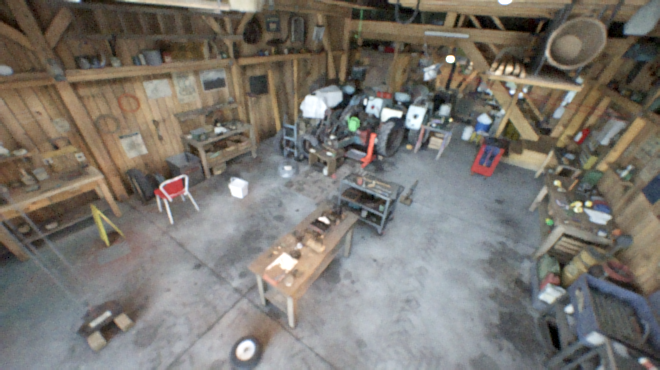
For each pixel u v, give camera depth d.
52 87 3.393
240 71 5.749
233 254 3.708
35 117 3.362
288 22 6.275
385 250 3.971
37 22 3.091
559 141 6.693
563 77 3.744
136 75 4.022
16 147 3.317
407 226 4.487
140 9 3.730
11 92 3.119
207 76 5.138
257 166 5.935
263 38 5.950
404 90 8.049
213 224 4.208
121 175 4.477
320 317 3.003
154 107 4.527
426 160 6.808
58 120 3.553
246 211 4.543
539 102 9.078
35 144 3.453
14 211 3.119
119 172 4.433
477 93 9.989
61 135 3.639
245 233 4.082
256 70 6.114
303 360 2.612
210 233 4.031
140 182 4.198
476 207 5.117
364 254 3.873
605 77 5.713
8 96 3.111
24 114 3.272
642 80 4.453
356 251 3.914
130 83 4.101
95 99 3.808
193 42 4.680
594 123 5.576
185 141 5.155
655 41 4.572
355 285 3.403
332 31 8.059
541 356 2.797
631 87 4.708
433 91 10.496
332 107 7.462
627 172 3.652
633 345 2.109
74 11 3.236
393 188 4.029
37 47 3.076
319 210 3.467
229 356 2.598
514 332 3.005
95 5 3.329
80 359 2.492
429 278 3.578
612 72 5.620
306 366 2.568
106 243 3.695
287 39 6.587
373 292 3.331
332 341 2.786
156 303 3.016
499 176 6.309
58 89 3.354
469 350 2.801
